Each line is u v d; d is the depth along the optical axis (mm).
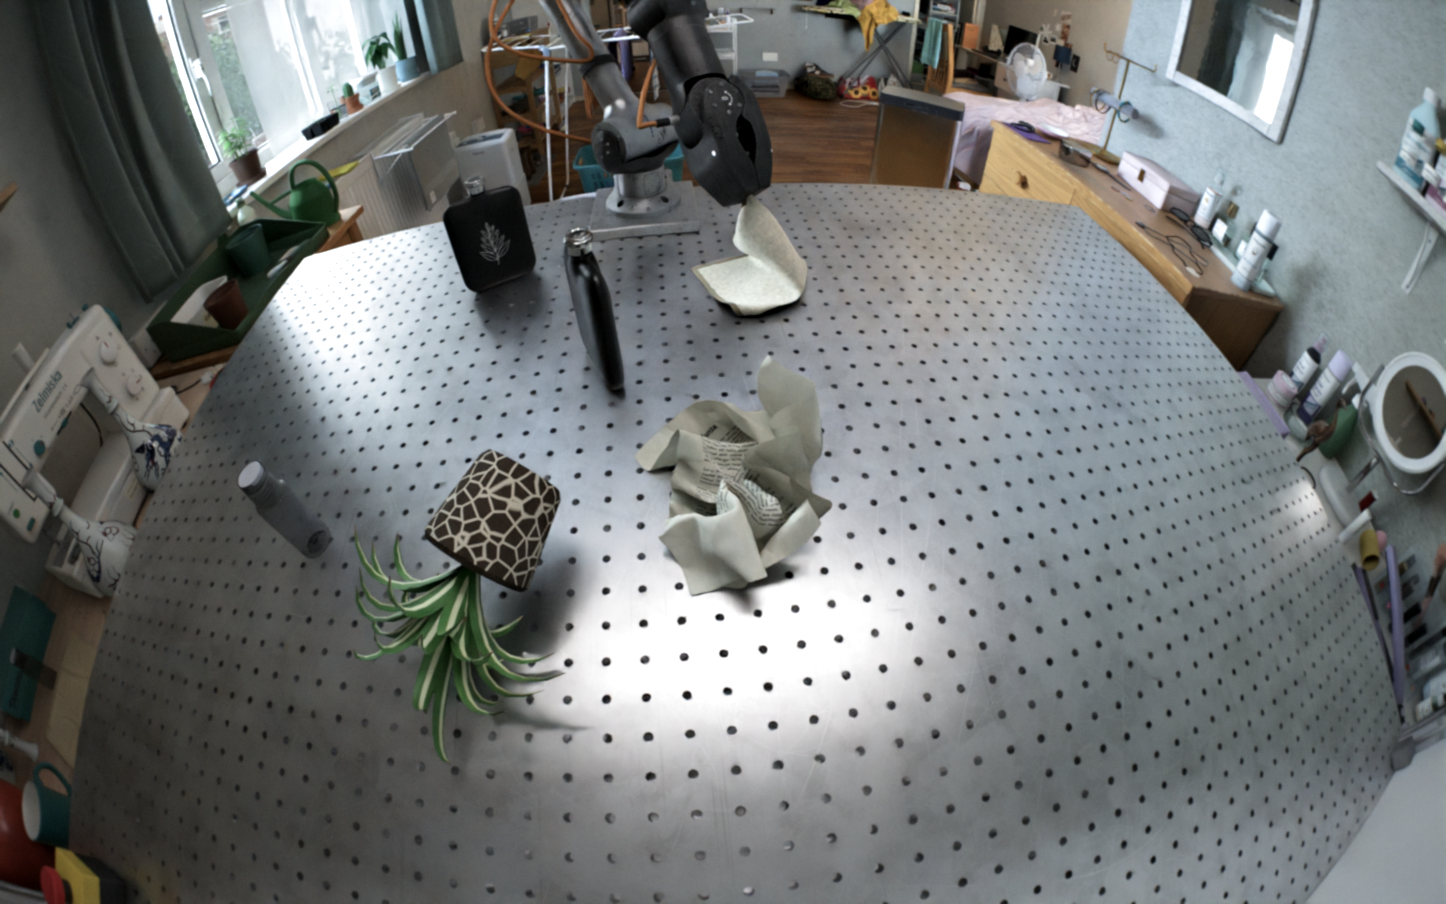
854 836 231
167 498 394
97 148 399
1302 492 334
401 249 692
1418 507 245
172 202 650
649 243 634
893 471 398
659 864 227
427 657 257
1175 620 283
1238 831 158
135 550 346
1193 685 246
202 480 411
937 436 416
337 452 429
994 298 549
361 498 394
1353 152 282
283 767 241
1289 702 204
